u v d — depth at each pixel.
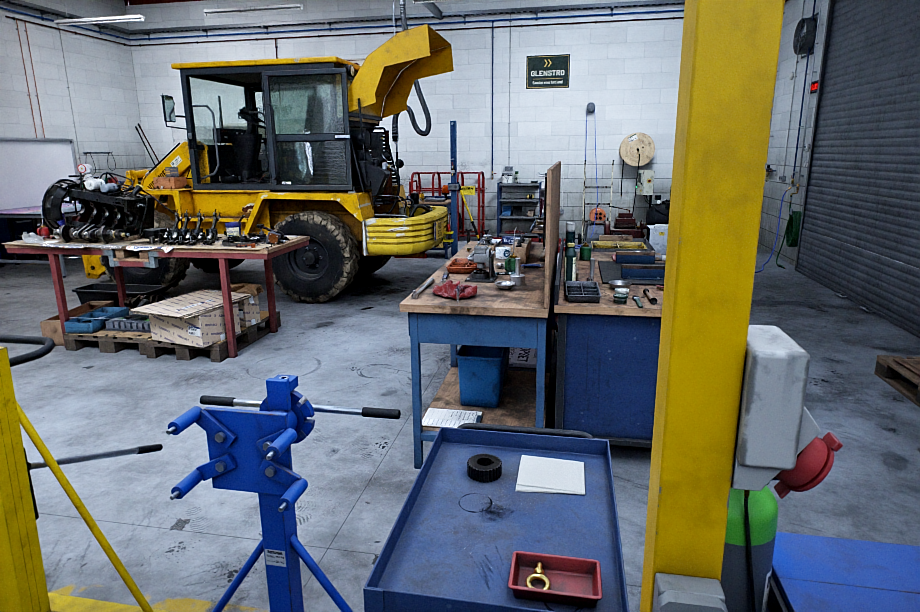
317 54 10.954
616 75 10.072
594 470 1.445
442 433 1.586
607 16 9.886
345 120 5.900
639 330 2.868
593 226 10.370
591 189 10.590
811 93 7.620
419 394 2.918
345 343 5.014
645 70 9.969
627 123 10.217
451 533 1.213
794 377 0.628
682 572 0.722
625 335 2.887
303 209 6.450
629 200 10.511
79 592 2.194
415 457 3.005
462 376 3.234
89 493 2.835
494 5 10.178
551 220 2.699
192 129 6.323
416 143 10.993
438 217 6.494
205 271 8.038
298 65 5.927
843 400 3.775
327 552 2.397
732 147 0.600
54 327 4.999
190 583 2.233
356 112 6.328
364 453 3.181
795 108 8.208
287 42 11.007
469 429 1.569
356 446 3.258
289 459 1.442
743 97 0.588
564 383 3.005
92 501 2.769
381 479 2.927
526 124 10.540
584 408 3.016
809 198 7.452
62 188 4.817
